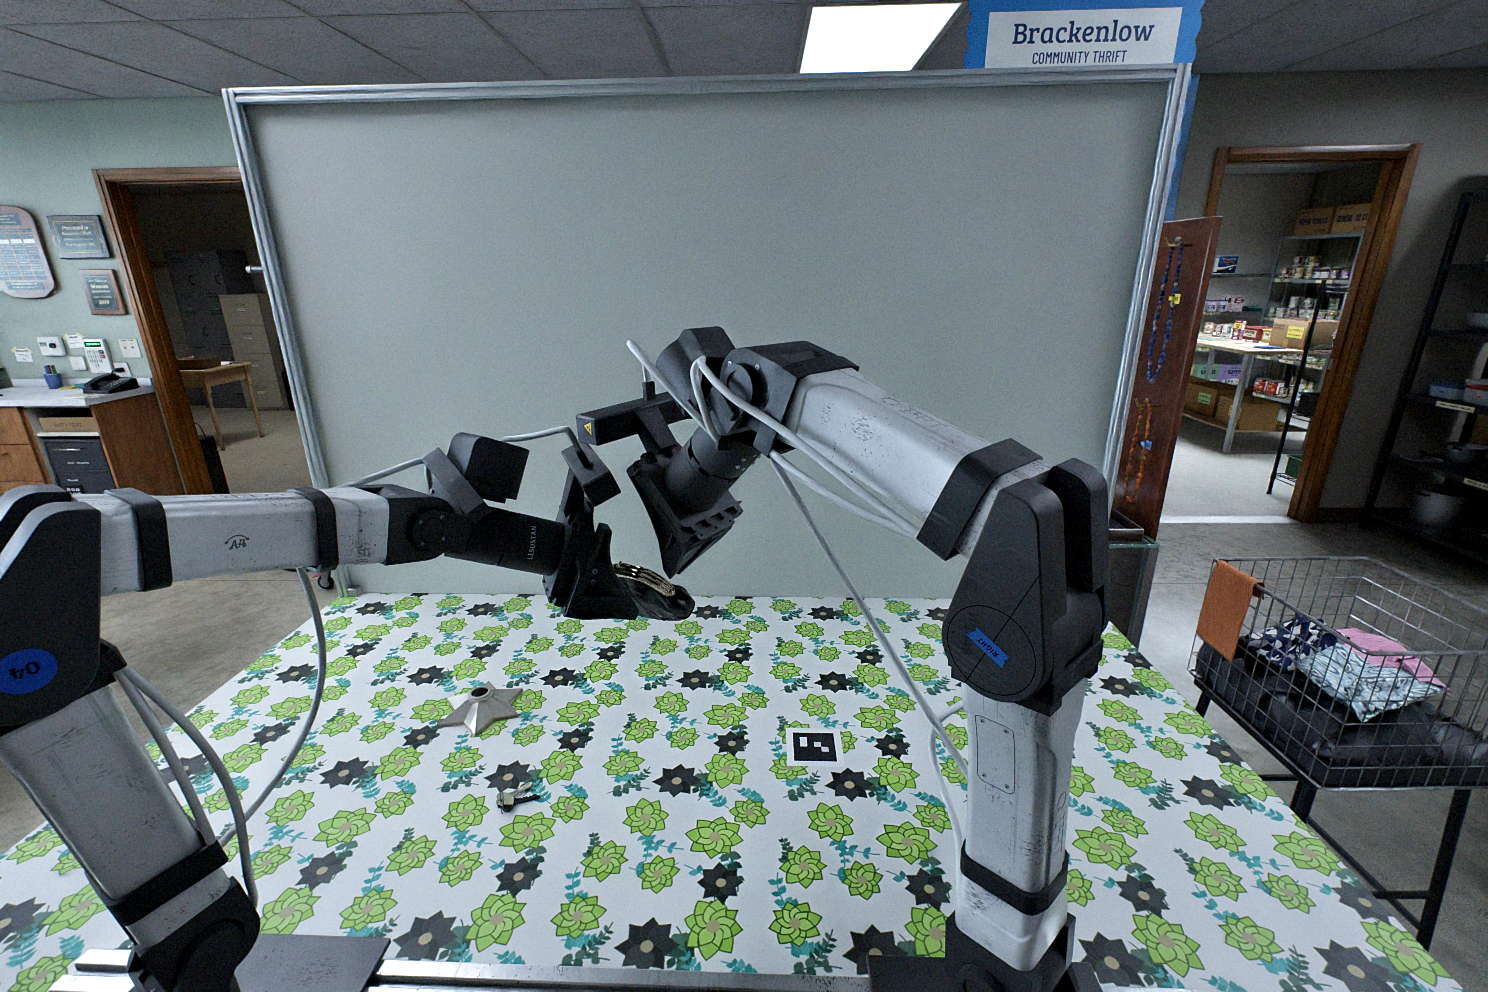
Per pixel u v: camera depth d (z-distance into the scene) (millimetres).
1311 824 1668
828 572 1322
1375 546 3767
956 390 1194
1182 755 899
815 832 784
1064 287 1130
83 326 3975
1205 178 3522
